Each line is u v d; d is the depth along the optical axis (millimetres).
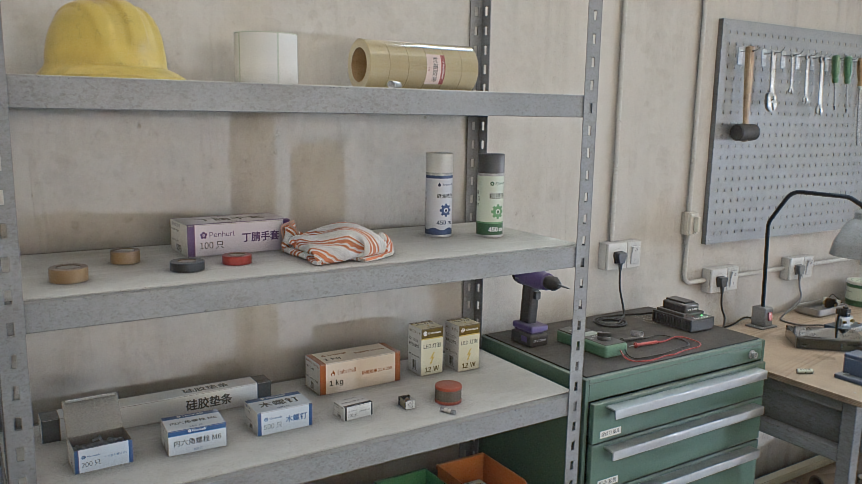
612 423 1901
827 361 2408
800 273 2933
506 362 2058
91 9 1281
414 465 2173
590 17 1672
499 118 2143
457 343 1967
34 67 1519
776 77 2742
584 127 1712
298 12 1788
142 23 1312
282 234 1633
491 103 1572
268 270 1432
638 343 2110
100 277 1347
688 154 2586
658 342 2153
